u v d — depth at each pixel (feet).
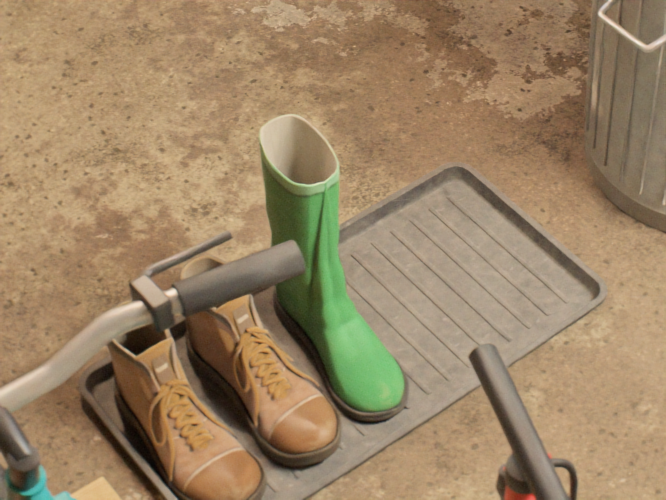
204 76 9.248
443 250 8.253
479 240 8.316
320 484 7.080
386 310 7.959
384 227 8.377
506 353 7.762
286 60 9.359
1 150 8.771
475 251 8.253
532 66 9.346
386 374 7.449
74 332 7.827
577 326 7.907
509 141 8.882
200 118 8.987
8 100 9.073
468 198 8.539
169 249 8.255
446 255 8.237
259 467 7.122
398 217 8.431
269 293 8.030
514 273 8.149
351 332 7.537
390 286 8.077
